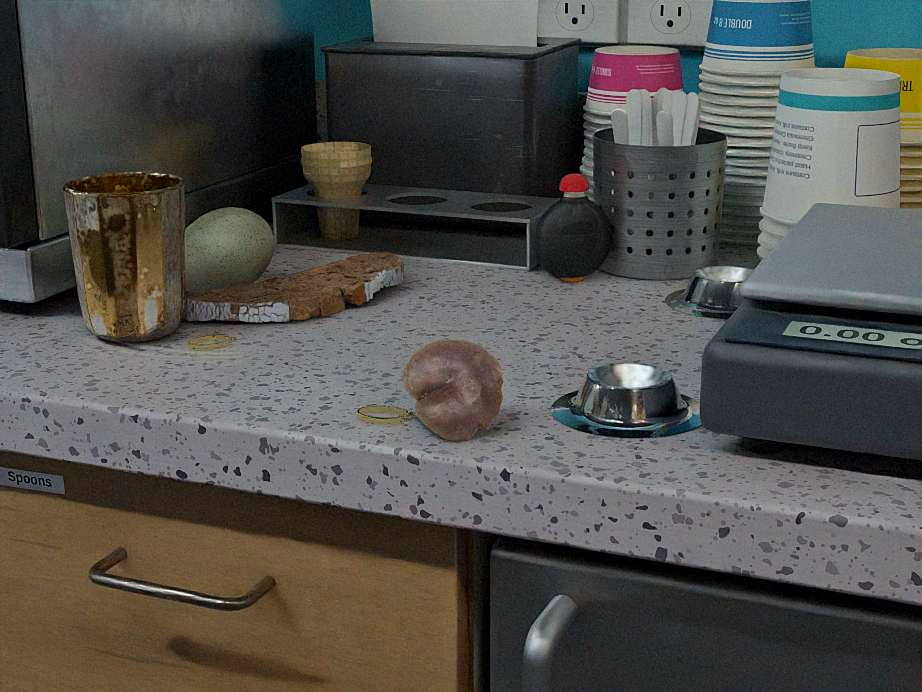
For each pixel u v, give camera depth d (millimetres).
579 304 1015
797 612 723
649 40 1286
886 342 710
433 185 1234
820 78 1054
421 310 1003
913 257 816
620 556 766
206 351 916
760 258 1139
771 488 701
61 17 969
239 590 851
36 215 972
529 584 779
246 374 872
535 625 745
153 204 896
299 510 818
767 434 721
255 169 1224
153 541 866
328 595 827
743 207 1174
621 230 1073
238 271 1021
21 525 903
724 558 698
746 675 744
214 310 965
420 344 928
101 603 896
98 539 882
